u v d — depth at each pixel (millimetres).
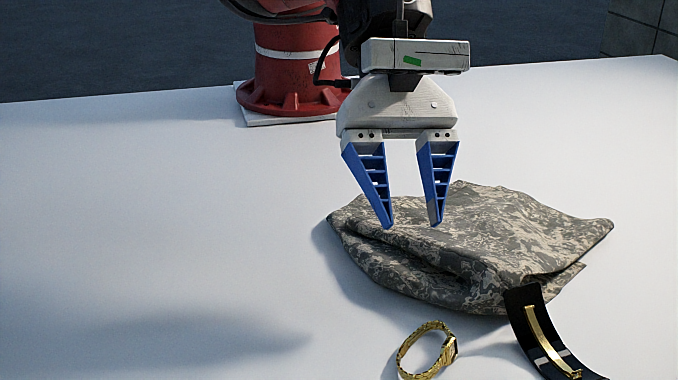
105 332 547
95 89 3846
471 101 1074
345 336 545
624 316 570
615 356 524
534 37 5031
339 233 665
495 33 5134
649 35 2803
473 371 508
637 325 559
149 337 542
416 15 561
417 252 605
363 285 611
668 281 618
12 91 3812
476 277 564
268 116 976
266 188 788
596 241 664
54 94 3764
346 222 673
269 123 970
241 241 679
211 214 730
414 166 846
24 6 6015
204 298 591
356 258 629
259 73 1010
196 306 580
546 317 540
